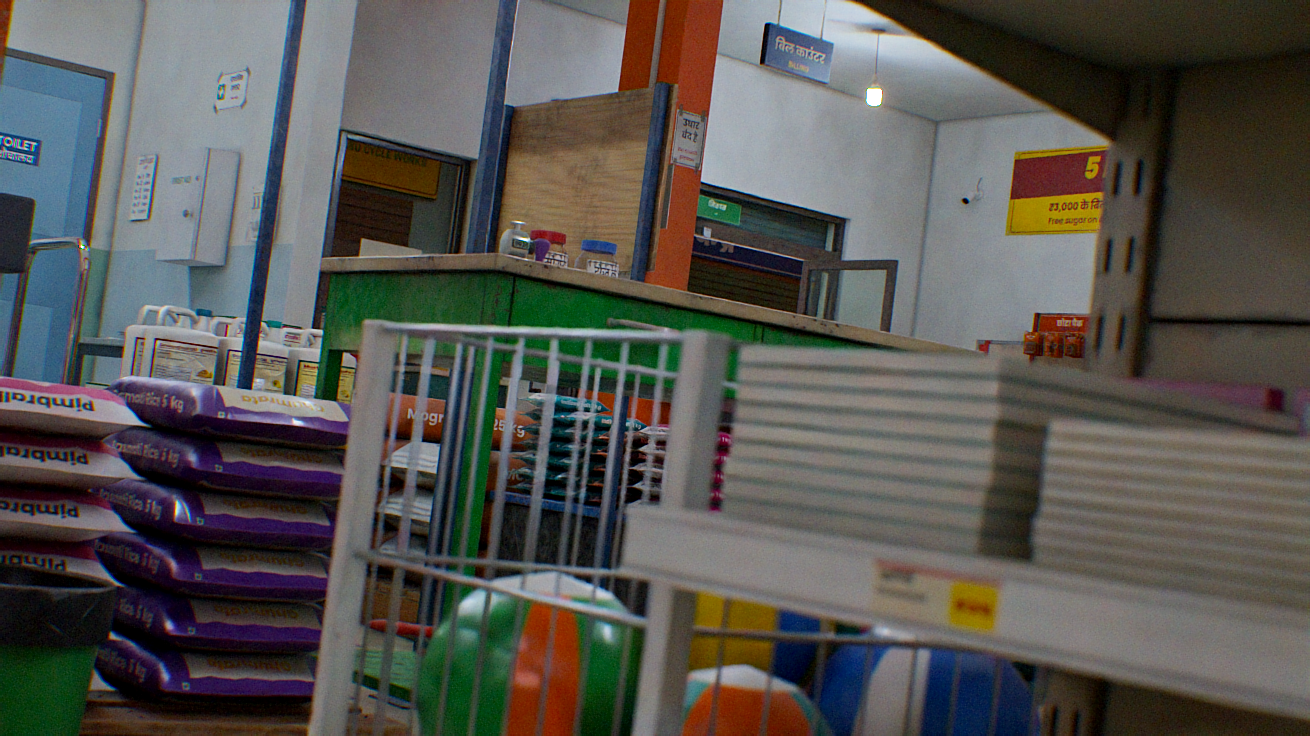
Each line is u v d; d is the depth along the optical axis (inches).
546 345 108.75
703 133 320.43
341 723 52.38
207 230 290.72
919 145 529.88
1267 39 41.56
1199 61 44.30
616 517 172.49
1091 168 486.16
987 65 43.49
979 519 32.17
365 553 51.99
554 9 451.83
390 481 212.77
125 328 322.88
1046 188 497.66
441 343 110.59
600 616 42.81
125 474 95.97
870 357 34.80
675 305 114.17
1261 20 40.10
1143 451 29.52
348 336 120.06
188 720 95.93
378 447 52.79
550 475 187.37
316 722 52.29
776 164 497.21
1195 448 28.79
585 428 183.23
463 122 437.32
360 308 119.26
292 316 274.37
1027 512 32.93
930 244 529.84
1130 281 45.45
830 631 52.02
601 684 49.14
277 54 287.80
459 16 435.56
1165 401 35.16
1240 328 43.13
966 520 32.37
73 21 327.97
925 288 529.11
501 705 48.63
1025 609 29.18
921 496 33.31
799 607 33.23
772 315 118.67
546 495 187.57
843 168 512.17
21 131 322.89
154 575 99.88
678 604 40.51
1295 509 27.33
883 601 31.68
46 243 154.62
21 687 78.46
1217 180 44.17
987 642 29.65
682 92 317.39
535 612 49.70
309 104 276.36
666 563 36.54
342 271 120.85
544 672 48.73
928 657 49.39
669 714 40.47
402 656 124.08
